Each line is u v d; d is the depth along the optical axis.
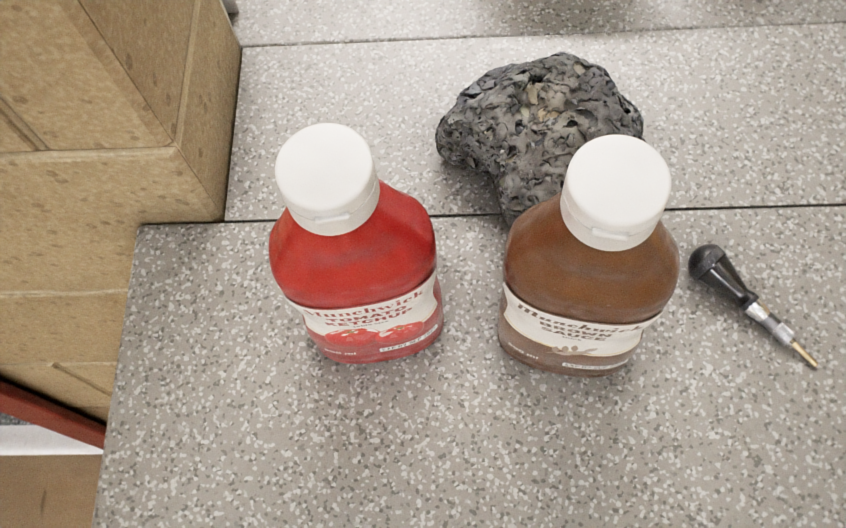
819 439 0.453
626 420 0.465
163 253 0.527
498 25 0.584
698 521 0.440
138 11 0.404
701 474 0.450
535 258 0.351
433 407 0.475
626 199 0.296
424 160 0.543
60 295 0.675
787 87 0.548
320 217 0.309
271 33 0.595
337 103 0.566
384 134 0.553
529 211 0.365
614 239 0.304
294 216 0.322
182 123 0.464
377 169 0.542
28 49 0.366
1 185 0.490
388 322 0.423
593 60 0.567
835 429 0.455
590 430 0.464
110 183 0.488
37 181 0.486
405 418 0.473
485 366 0.483
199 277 0.519
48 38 0.359
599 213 0.295
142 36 0.409
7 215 0.530
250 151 0.555
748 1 0.579
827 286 0.489
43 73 0.383
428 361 0.486
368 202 0.317
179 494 0.464
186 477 0.467
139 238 0.533
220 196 0.533
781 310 0.485
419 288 0.391
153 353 0.500
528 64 0.513
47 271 0.624
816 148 0.528
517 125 0.500
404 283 0.376
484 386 0.478
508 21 0.585
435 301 0.439
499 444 0.464
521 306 0.389
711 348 0.478
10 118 0.424
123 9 0.386
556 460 0.458
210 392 0.487
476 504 0.451
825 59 0.555
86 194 0.502
